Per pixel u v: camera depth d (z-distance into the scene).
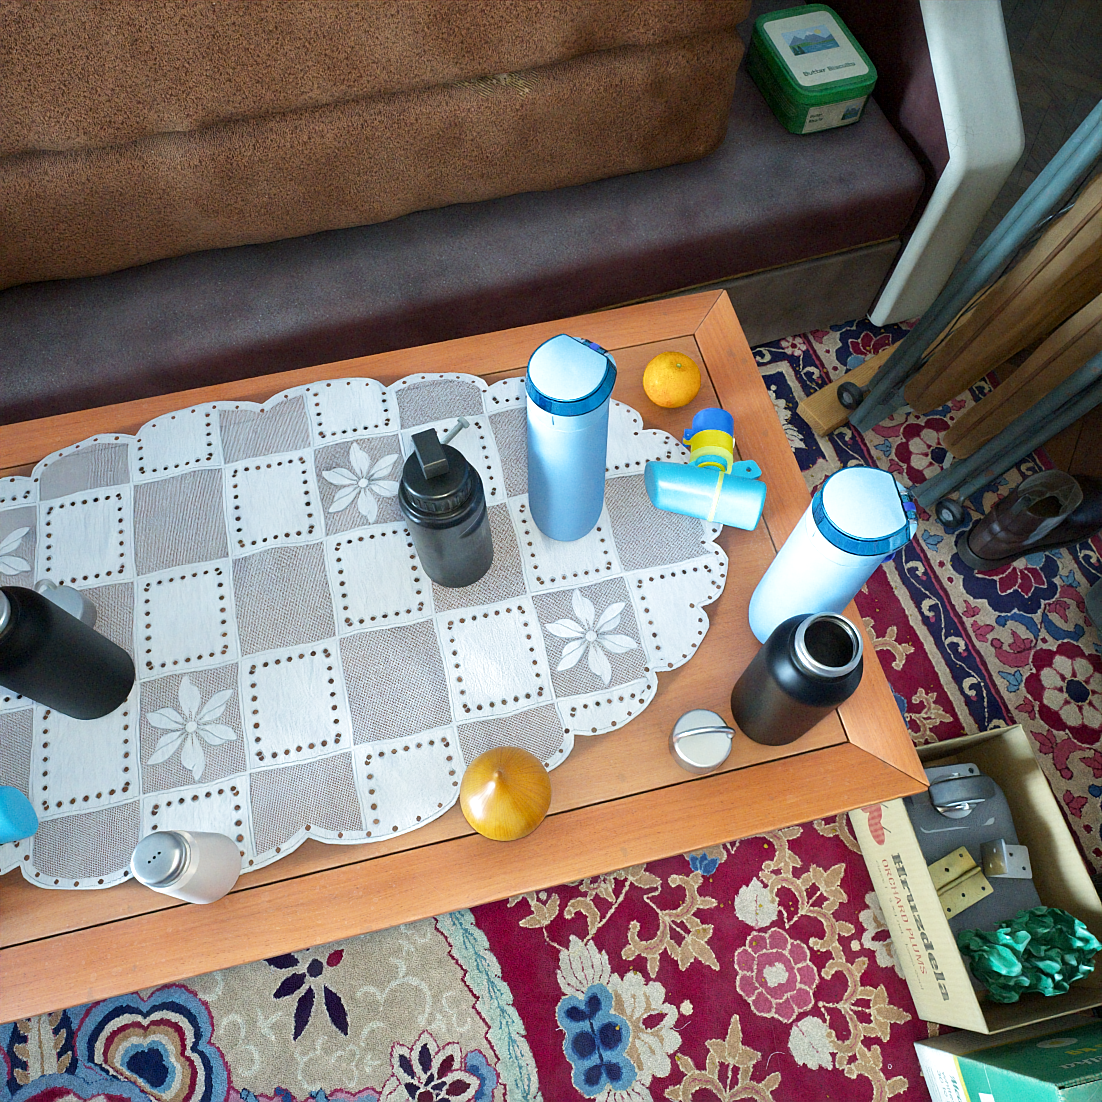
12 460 0.889
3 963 0.688
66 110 0.901
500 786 0.673
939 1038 1.081
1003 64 1.206
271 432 0.903
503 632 0.804
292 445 0.895
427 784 0.744
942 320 1.151
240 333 1.126
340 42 0.915
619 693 0.779
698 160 1.254
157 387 1.141
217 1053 1.096
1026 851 1.079
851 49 1.252
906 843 1.043
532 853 0.723
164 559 0.841
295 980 1.132
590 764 0.755
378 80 0.958
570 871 0.717
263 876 0.717
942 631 1.336
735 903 1.170
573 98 1.038
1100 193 0.918
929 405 1.329
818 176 1.240
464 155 1.077
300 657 0.798
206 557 0.838
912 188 1.252
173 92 0.914
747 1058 1.092
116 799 0.740
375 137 1.020
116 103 0.907
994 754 1.147
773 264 1.310
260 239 1.130
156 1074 1.087
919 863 1.018
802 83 1.221
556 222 1.199
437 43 0.934
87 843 0.725
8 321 1.131
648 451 0.888
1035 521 1.223
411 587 0.824
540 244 1.184
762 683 0.657
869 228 1.299
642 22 0.990
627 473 0.877
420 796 0.739
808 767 0.753
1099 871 1.185
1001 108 1.211
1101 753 1.254
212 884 0.669
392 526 0.851
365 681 0.785
